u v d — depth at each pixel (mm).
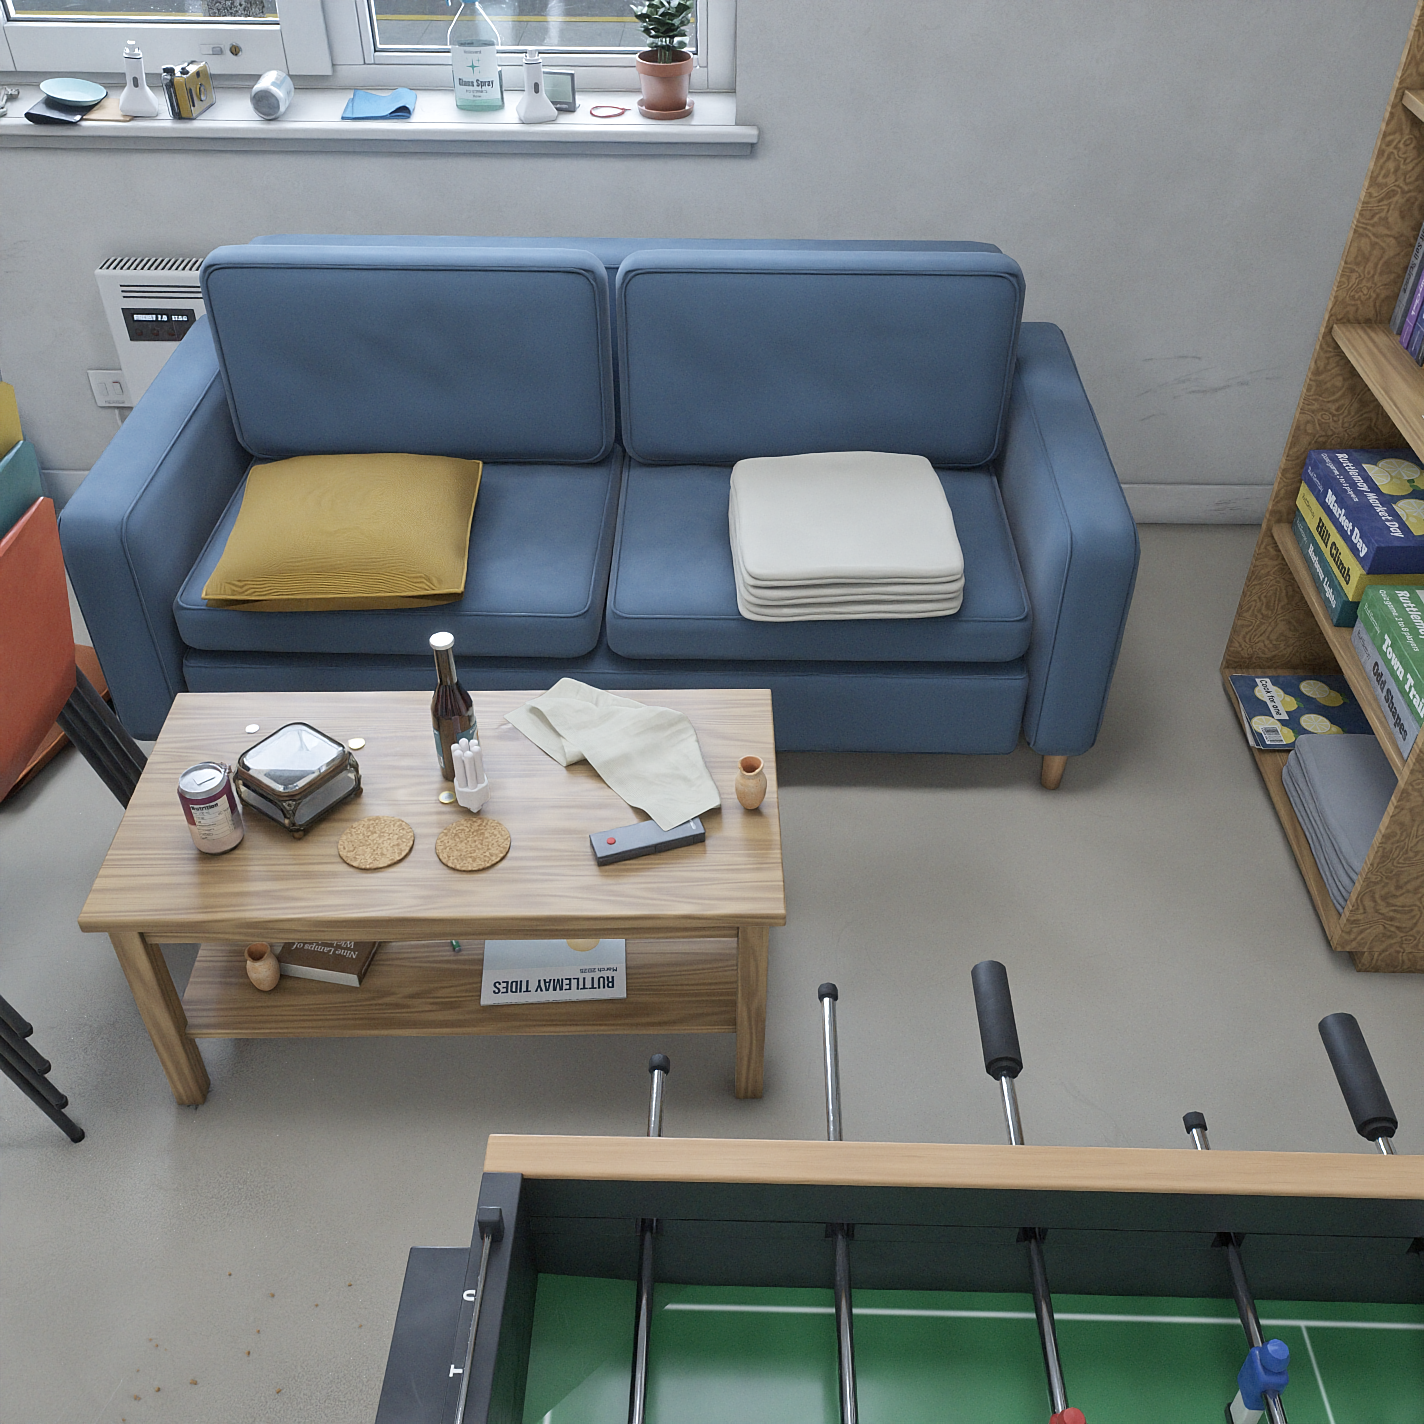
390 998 2054
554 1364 1083
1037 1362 1088
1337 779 2381
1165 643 2947
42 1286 1874
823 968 2283
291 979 2081
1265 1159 1044
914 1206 1054
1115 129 2747
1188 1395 1070
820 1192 1045
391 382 2547
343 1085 2113
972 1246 1088
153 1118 2070
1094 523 2227
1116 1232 1070
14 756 1900
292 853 1888
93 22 2867
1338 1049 1197
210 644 2393
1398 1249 1074
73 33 2857
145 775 2006
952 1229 1073
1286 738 2590
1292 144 2758
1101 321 2997
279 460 2688
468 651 2384
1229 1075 2127
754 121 2753
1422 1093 2103
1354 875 2238
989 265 2409
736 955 2115
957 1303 1124
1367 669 2216
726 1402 1065
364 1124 2061
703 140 2739
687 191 2842
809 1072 2130
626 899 1825
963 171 2804
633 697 2140
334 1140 2041
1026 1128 2056
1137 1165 1040
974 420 2567
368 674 2430
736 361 2500
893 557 2264
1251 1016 2211
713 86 2908
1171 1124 2062
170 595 2401
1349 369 2366
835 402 2549
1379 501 2301
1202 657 2910
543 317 2457
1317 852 2357
